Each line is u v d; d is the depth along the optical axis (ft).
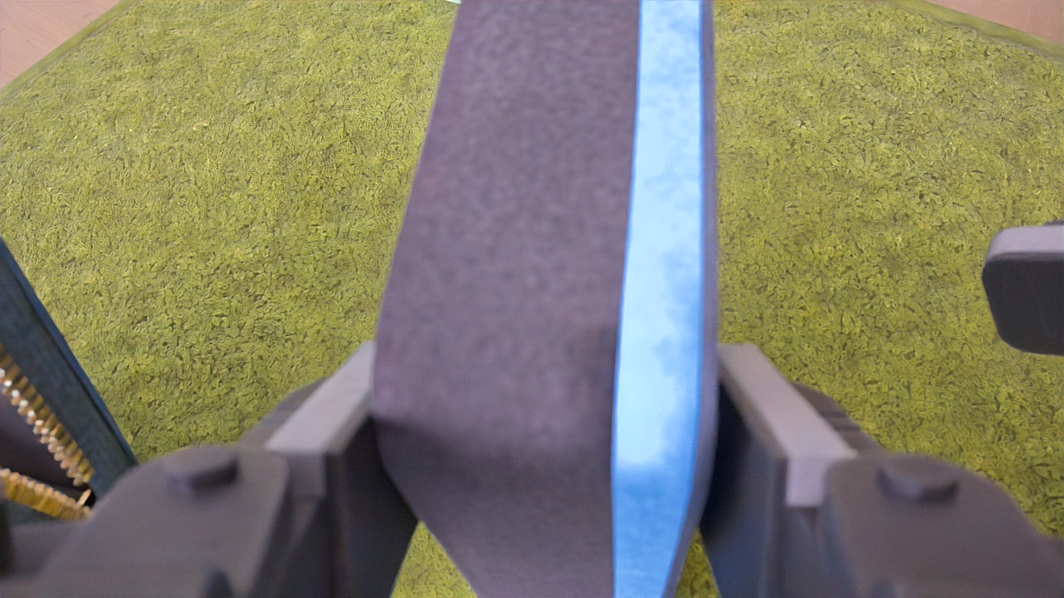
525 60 0.285
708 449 0.216
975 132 0.878
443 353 0.229
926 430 0.693
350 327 0.815
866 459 0.185
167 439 0.762
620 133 0.261
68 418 0.431
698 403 0.214
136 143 1.004
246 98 1.030
